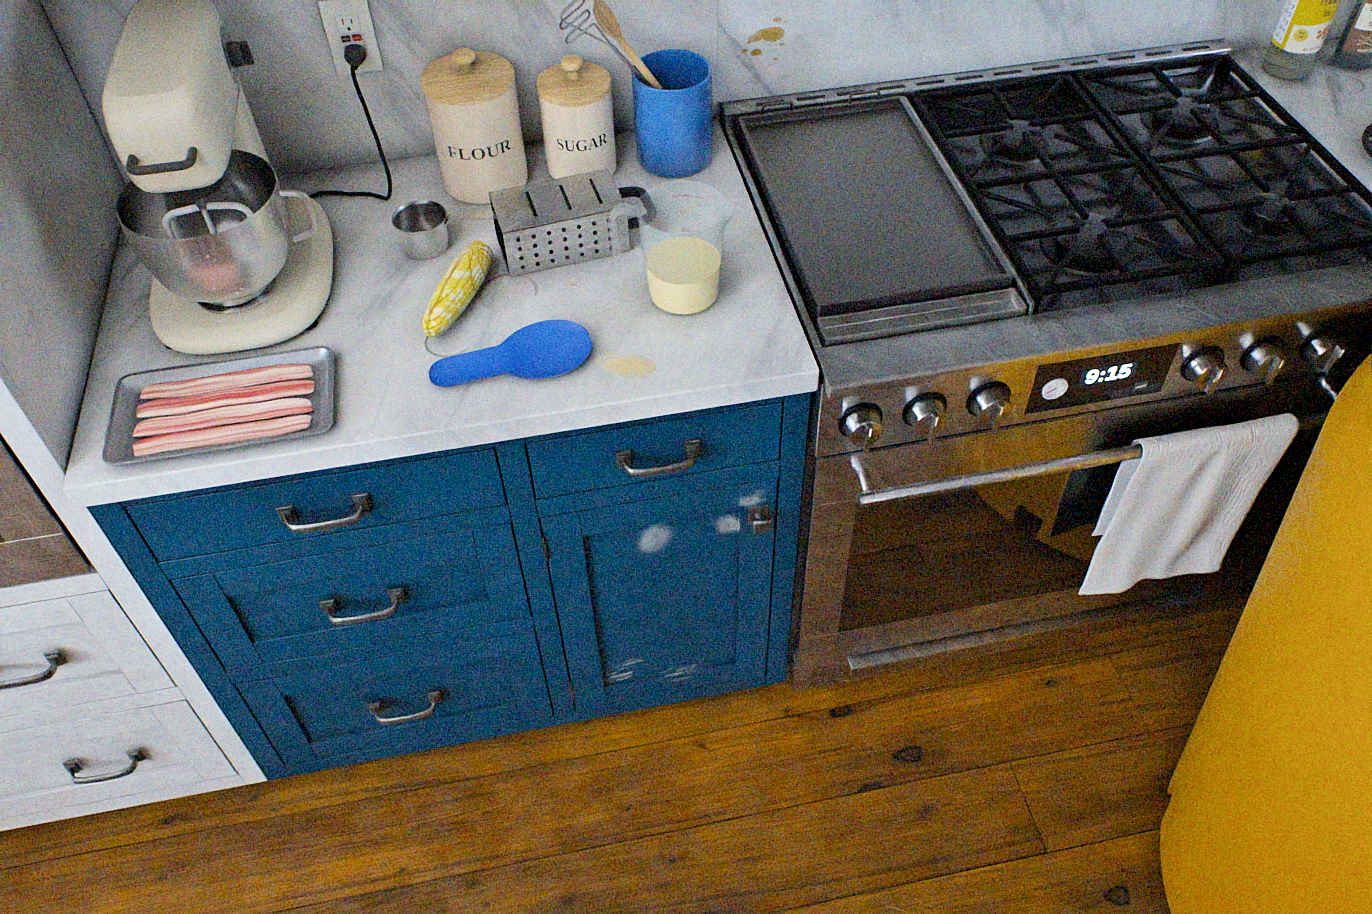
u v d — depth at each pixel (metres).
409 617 1.719
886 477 1.653
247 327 1.487
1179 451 1.644
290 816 2.036
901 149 1.782
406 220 1.650
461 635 1.780
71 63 1.599
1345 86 1.896
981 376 1.537
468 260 1.548
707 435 1.551
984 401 1.544
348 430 1.405
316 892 1.942
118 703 1.731
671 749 2.110
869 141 1.799
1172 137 1.824
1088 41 1.909
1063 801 2.025
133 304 1.576
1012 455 1.676
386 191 1.747
